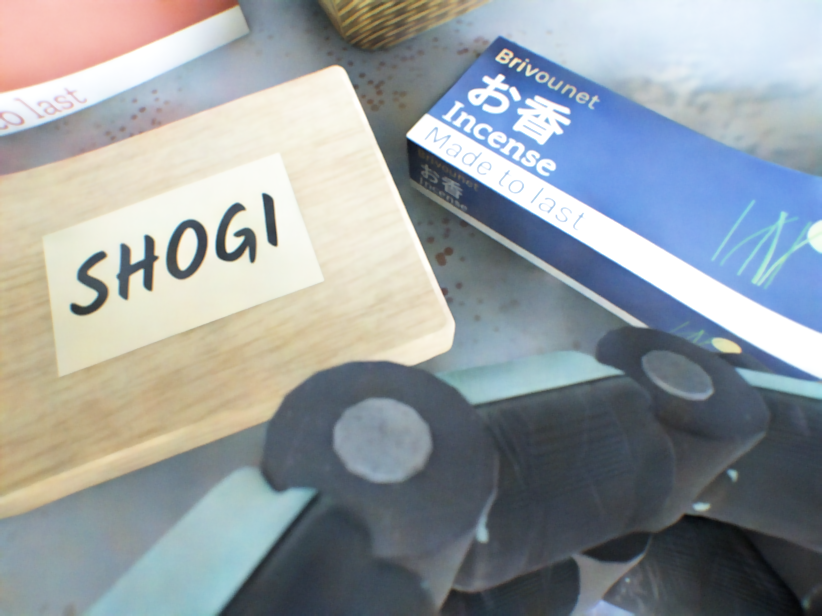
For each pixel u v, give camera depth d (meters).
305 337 0.145
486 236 0.205
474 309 0.194
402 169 0.220
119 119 0.245
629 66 0.228
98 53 0.230
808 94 0.213
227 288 0.152
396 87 0.236
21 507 0.149
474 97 0.186
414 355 0.152
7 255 0.164
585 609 0.080
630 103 0.179
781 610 0.073
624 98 0.180
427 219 0.210
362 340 0.143
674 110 0.217
